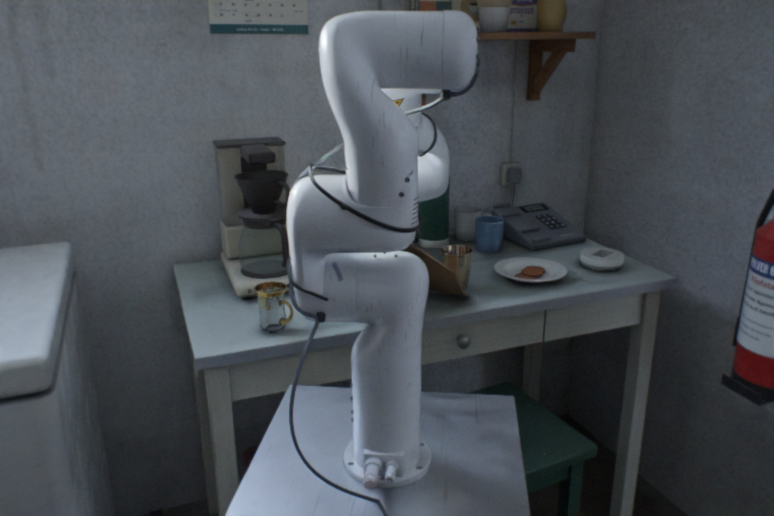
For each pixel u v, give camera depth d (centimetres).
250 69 165.9
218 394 128.6
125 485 186.4
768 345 138.7
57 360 112.0
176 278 161.9
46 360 99.4
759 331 139.5
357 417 90.8
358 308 83.7
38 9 146.3
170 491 192.0
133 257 169.1
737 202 160.4
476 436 101.3
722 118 161.6
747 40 152.6
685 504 189.0
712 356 173.3
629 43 188.0
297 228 78.1
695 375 179.6
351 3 170.0
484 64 188.1
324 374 137.0
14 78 148.5
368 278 83.0
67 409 112.7
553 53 182.1
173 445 188.1
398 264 83.8
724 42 158.5
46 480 104.2
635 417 172.5
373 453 90.1
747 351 142.9
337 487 81.6
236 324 136.1
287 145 174.8
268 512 85.6
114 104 157.2
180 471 191.2
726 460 173.1
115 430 180.7
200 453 191.8
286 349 128.1
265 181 143.5
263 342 128.1
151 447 185.9
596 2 195.1
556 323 155.2
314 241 78.7
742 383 145.0
